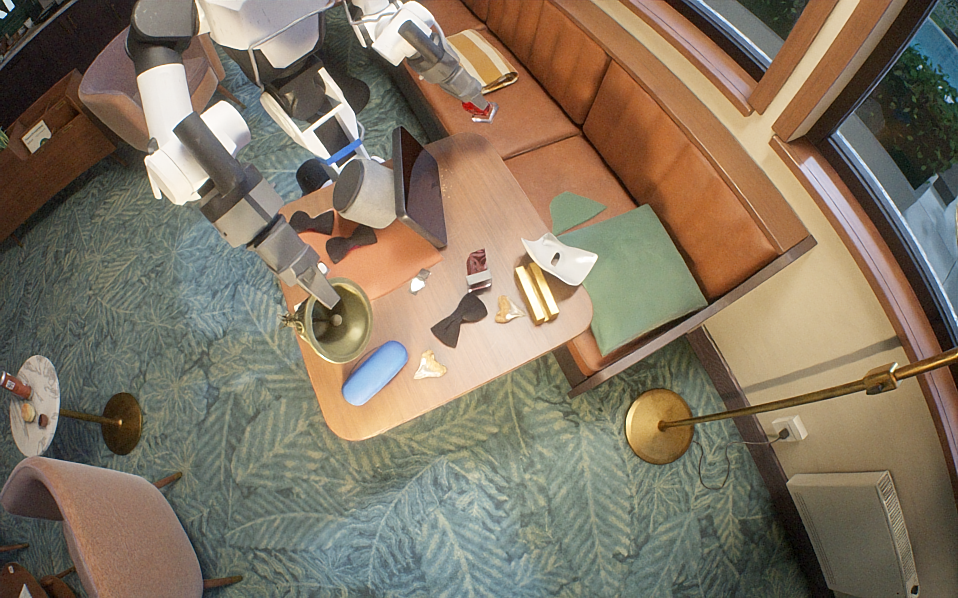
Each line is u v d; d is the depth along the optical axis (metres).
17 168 1.381
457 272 0.882
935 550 0.557
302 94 0.859
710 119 0.976
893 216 0.689
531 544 1.313
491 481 1.398
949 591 0.457
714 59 0.911
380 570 1.273
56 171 1.617
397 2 0.809
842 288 0.808
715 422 1.461
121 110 1.299
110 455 1.366
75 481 0.735
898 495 0.722
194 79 1.649
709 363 1.495
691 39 0.941
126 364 1.526
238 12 0.521
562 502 1.368
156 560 0.836
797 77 0.689
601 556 1.291
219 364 1.541
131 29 0.439
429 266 0.886
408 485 1.390
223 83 2.199
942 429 0.549
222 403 1.482
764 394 1.247
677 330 1.045
